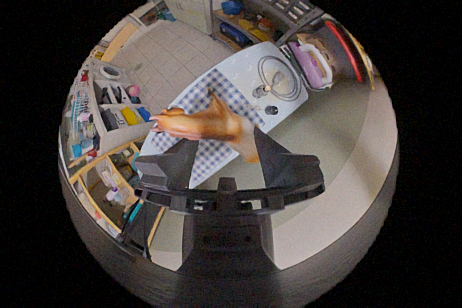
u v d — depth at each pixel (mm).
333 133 178
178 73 902
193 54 814
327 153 167
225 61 269
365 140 69
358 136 94
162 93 974
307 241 81
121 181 445
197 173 424
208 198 52
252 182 304
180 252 206
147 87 894
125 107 596
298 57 232
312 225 98
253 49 248
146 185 60
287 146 308
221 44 782
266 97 331
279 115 360
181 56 800
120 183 454
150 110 1018
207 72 283
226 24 443
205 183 537
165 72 862
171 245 255
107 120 358
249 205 54
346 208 62
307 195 60
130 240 75
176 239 278
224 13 244
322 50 146
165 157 60
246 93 323
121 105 517
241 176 369
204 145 383
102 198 302
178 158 78
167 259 185
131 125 582
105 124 343
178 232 313
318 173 51
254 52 254
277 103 341
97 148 261
